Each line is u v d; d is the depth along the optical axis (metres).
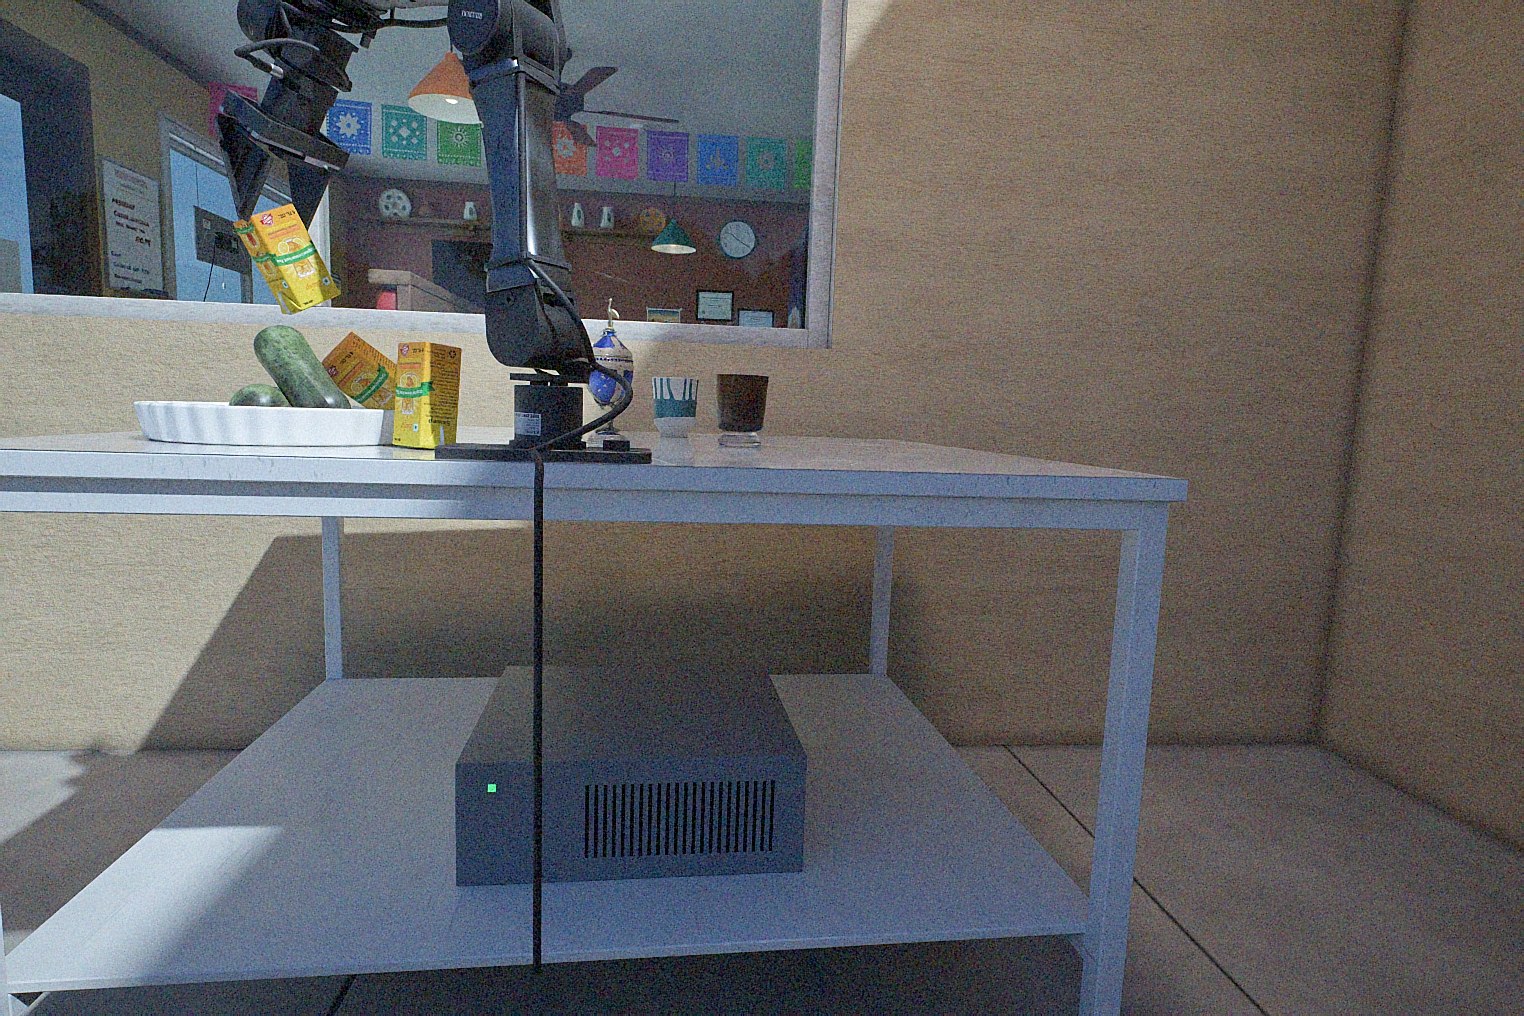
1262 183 1.814
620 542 1.777
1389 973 1.162
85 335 1.624
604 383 1.053
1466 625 1.630
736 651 1.833
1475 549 1.615
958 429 1.818
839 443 1.368
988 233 1.770
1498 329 1.580
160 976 0.755
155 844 0.969
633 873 0.931
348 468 0.683
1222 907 1.307
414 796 1.107
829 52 1.741
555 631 1.788
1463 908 1.328
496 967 1.109
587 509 0.724
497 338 0.732
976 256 1.774
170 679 1.722
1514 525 1.542
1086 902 0.919
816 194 1.775
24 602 1.676
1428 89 1.740
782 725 1.028
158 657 1.715
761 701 1.110
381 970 0.782
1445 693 1.671
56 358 1.624
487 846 0.904
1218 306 1.840
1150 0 1.741
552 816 0.910
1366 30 1.793
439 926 0.837
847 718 1.445
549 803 0.907
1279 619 1.951
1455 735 1.647
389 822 1.038
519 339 0.720
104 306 1.668
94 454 0.656
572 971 1.107
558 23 0.746
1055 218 1.780
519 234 0.697
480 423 1.718
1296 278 1.849
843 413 1.789
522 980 1.086
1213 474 1.889
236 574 1.709
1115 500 0.791
